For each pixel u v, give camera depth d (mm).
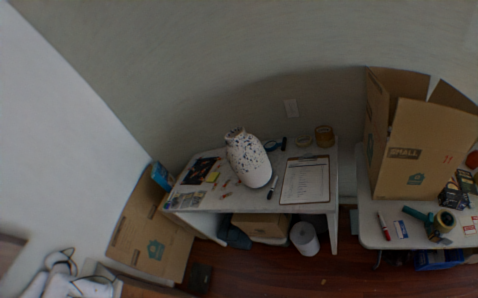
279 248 1441
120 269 683
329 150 859
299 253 1408
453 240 611
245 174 639
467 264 1215
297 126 885
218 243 1503
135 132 688
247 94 677
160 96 530
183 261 1374
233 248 1467
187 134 855
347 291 1232
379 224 676
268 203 718
